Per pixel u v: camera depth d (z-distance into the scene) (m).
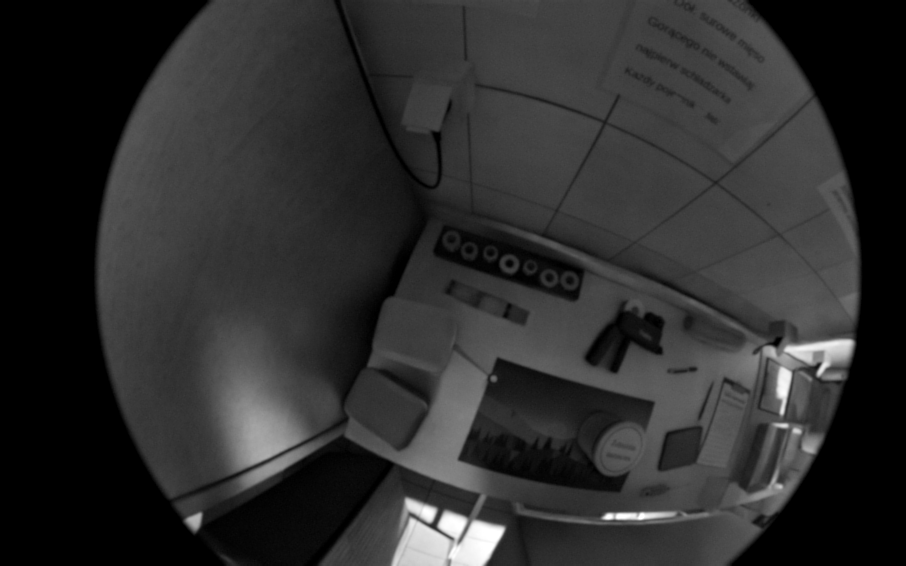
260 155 0.174
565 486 0.490
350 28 0.186
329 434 0.485
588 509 0.465
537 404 0.555
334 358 0.448
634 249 0.512
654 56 0.150
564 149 0.340
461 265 0.652
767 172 0.172
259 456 0.242
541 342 0.599
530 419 0.545
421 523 1.111
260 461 0.243
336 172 0.301
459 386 0.571
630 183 0.342
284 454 0.312
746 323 0.549
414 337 0.504
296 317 0.311
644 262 0.542
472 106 0.309
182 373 0.126
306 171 0.247
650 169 0.296
